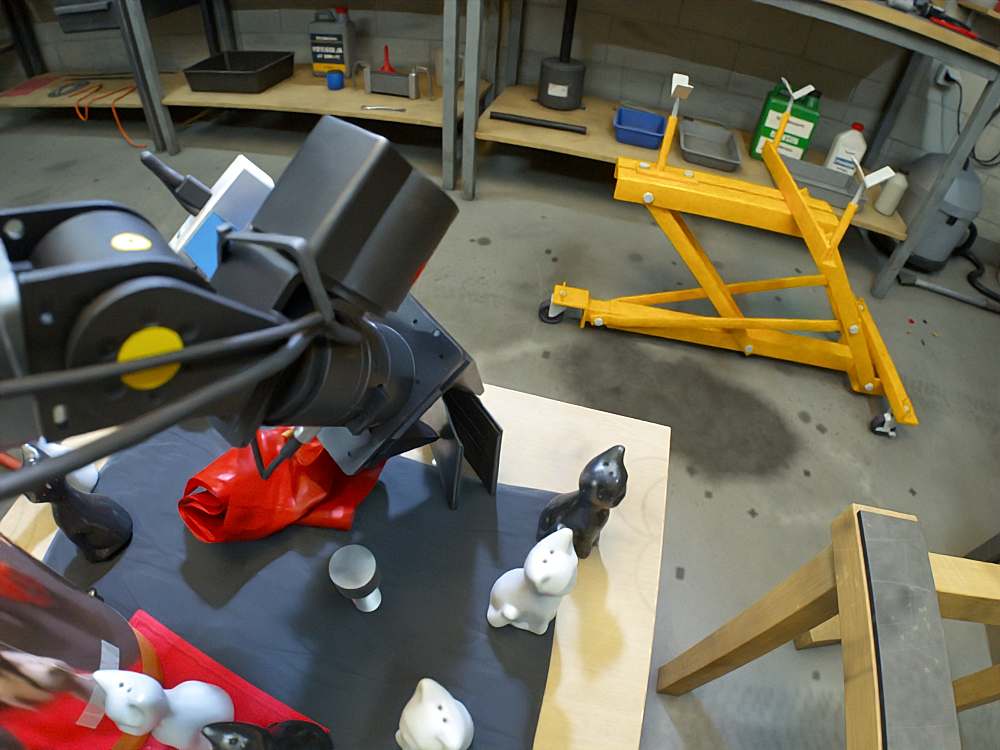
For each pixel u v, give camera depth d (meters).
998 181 1.730
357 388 0.238
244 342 0.156
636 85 1.951
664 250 1.713
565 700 0.320
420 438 0.370
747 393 1.294
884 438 1.221
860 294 1.666
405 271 0.217
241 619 0.335
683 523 1.032
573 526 0.365
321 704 0.303
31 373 0.113
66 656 0.201
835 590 0.410
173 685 0.295
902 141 1.775
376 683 0.317
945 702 0.276
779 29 1.642
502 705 0.314
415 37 2.004
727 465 1.137
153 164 0.234
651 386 1.285
